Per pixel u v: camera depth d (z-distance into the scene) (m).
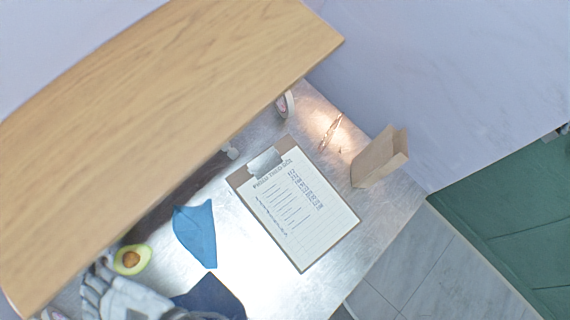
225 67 0.530
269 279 0.910
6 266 0.388
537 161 1.164
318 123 1.086
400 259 1.711
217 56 0.535
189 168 0.469
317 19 0.588
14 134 0.446
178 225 0.903
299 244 0.949
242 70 0.532
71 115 0.469
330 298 0.915
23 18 0.370
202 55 0.532
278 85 0.532
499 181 1.371
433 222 1.804
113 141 0.466
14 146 0.441
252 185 0.986
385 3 0.941
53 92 0.476
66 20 0.429
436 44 0.912
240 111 0.509
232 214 0.954
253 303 0.883
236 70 0.531
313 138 1.066
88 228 0.423
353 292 1.625
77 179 0.441
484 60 0.835
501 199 1.425
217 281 0.888
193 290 0.869
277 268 0.923
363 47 1.118
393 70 1.092
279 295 0.900
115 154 0.461
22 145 0.443
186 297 0.855
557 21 0.630
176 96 0.502
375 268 1.679
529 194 1.287
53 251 0.406
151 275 0.869
